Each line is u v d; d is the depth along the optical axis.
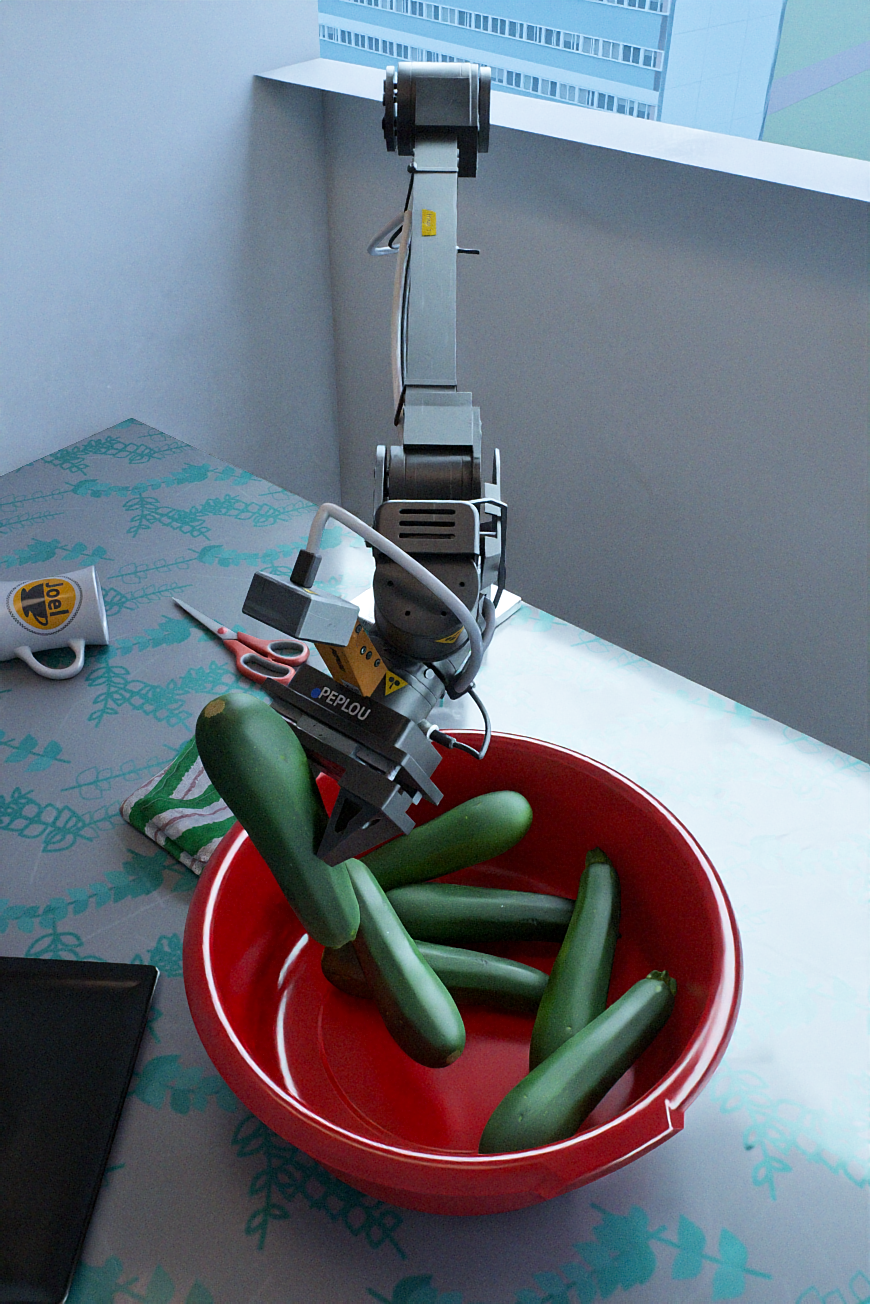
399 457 0.680
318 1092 0.844
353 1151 0.668
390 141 0.900
